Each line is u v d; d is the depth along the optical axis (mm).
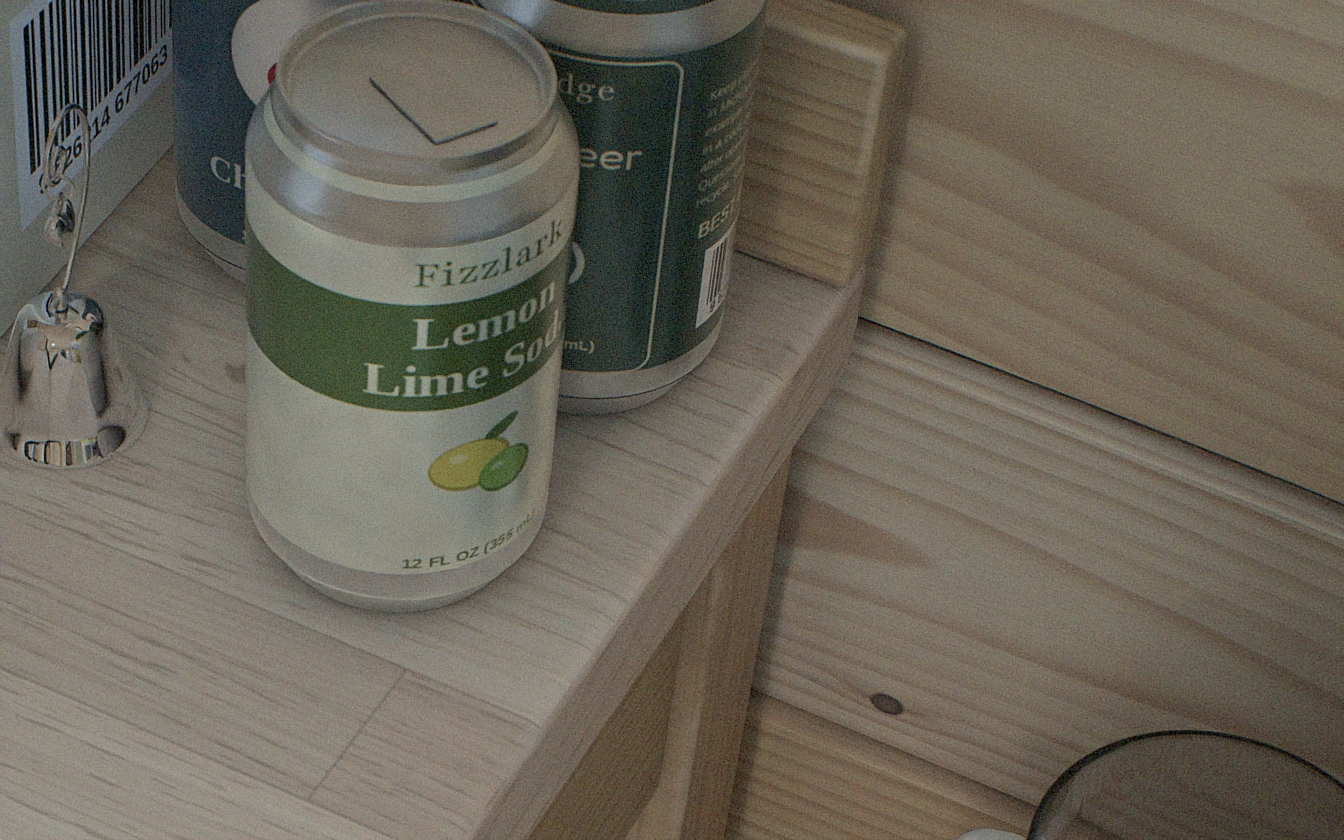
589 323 652
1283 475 731
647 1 592
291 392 595
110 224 722
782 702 886
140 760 611
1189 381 726
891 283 753
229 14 641
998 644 820
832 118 679
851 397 786
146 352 692
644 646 669
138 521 656
